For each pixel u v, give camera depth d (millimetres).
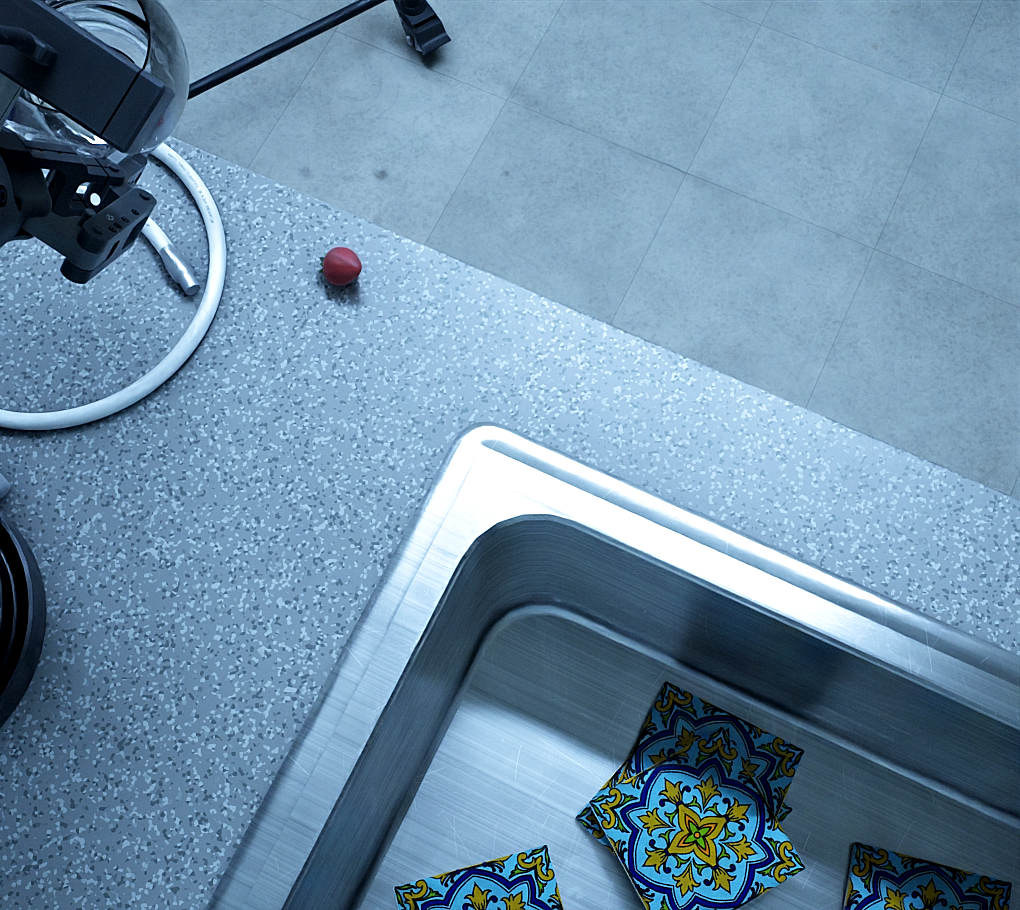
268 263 757
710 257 1778
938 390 1709
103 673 674
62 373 733
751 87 1874
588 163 1830
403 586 687
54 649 678
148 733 663
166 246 747
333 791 651
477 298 749
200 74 1882
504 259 1777
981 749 721
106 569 693
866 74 1881
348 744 659
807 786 818
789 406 725
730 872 781
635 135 1846
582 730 830
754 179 1820
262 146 1840
